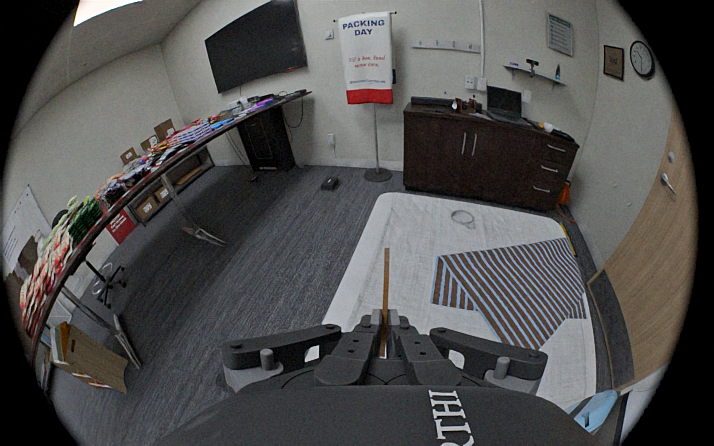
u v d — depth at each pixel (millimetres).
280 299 1200
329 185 1995
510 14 713
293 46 1489
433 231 483
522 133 1084
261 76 1800
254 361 62
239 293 1253
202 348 948
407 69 1439
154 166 868
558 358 197
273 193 2147
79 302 523
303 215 1791
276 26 1354
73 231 373
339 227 1620
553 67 820
